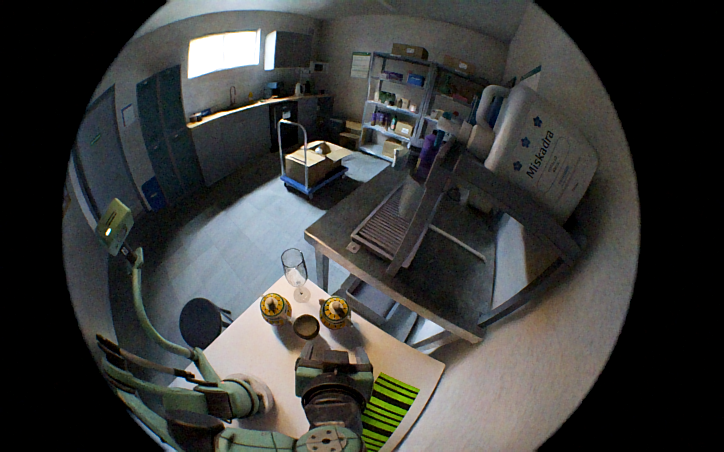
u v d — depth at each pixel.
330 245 0.500
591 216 0.113
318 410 0.085
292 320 0.485
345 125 3.181
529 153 0.173
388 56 1.983
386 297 1.127
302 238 1.640
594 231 0.100
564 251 0.148
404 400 0.337
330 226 0.549
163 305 0.885
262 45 1.673
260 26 1.345
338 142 3.346
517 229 0.461
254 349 0.398
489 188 0.207
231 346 0.384
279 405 0.296
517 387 0.125
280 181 2.224
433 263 0.495
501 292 0.398
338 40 2.209
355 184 2.346
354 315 0.523
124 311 0.593
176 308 0.923
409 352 0.448
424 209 0.295
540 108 0.119
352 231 0.546
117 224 0.119
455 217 0.663
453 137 0.356
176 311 0.907
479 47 1.191
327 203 2.017
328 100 3.175
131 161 0.981
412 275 0.461
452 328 0.379
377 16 1.573
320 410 0.085
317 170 1.883
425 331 0.843
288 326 0.470
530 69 0.400
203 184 2.003
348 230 0.547
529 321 0.216
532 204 0.170
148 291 0.891
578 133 0.081
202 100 1.563
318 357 0.419
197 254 1.320
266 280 1.303
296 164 1.812
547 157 0.152
